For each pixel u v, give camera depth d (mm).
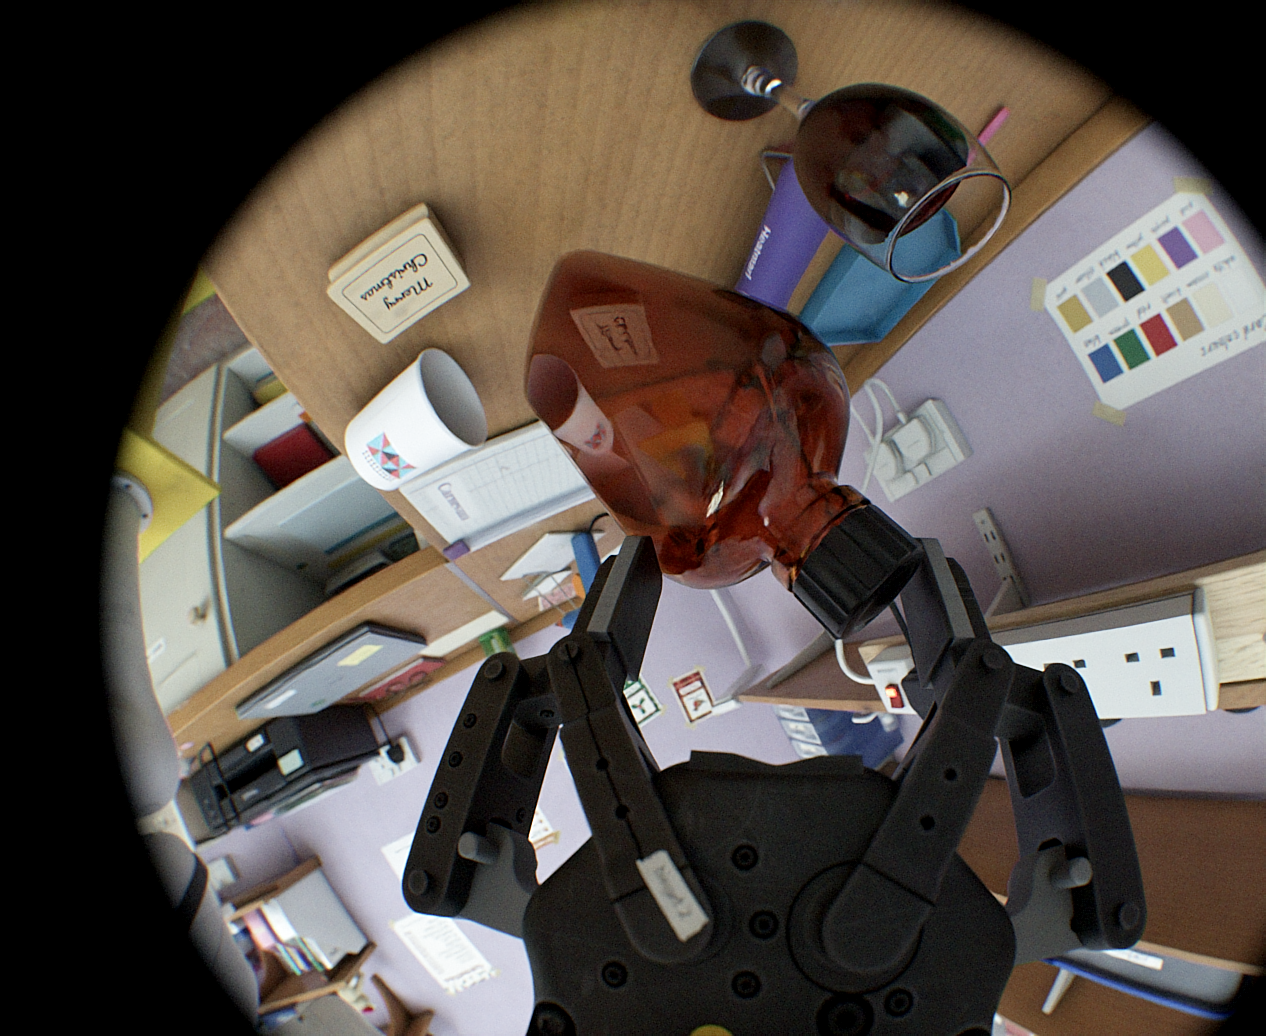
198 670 279
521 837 68
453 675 935
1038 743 78
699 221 195
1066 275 234
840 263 279
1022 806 69
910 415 456
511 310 195
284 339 100
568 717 72
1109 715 182
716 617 1252
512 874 58
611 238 181
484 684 78
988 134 141
